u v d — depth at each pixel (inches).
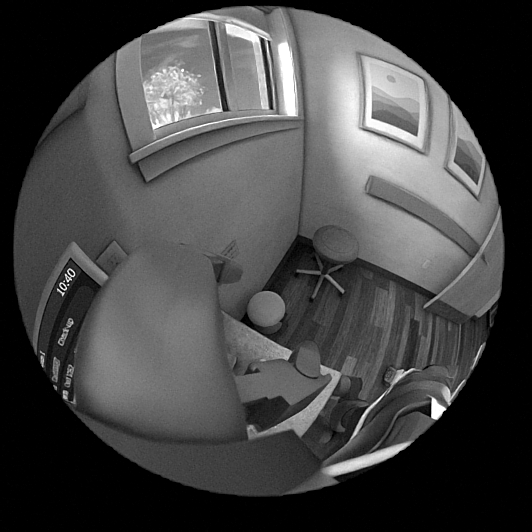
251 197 26.17
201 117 14.95
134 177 9.29
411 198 26.34
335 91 19.84
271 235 40.58
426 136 11.95
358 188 37.15
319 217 53.68
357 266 56.52
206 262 2.32
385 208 35.14
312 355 2.72
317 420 12.30
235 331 14.00
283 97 23.84
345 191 40.58
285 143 28.40
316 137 33.51
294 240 64.60
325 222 53.59
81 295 3.93
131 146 7.35
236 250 28.27
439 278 30.18
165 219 13.99
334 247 37.02
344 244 37.35
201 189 16.58
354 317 43.32
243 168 21.24
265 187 28.85
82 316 3.88
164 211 13.53
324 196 46.43
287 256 63.63
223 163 17.60
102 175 6.53
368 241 46.87
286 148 29.65
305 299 50.89
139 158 8.03
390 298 44.21
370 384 26.21
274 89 22.06
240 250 29.77
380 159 26.87
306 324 44.98
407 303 40.47
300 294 52.41
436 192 19.18
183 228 16.55
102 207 7.63
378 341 35.35
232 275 5.25
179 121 13.30
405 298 42.11
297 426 6.78
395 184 28.33
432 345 23.67
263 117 17.36
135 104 5.13
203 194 17.16
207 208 18.66
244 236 29.14
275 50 12.23
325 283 53.86
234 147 17.77
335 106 23.45
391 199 31.29
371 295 47.10
